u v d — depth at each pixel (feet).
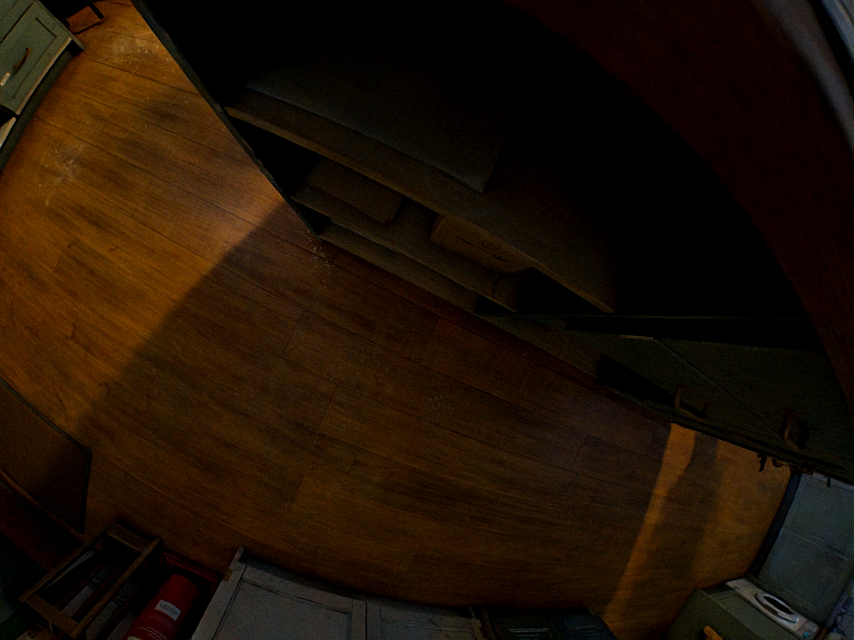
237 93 0.794
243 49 0.712
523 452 3.294
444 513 3.093
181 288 2.589
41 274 2.158
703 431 2.834
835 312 0.205
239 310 2.717
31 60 1.527
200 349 2.624
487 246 1.466
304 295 2.852
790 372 0.504
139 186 2.471
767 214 0.187
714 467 4.165
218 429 2.637
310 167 1.666
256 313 2.752
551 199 1.008
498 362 3.240
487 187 0.958
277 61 0.805
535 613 3.290
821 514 3.881
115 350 2.403
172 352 2.556
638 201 1.101
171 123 2.536
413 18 0.903
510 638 2.583
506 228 0.968
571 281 1.016
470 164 0.932
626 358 1.311
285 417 2.787
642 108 1.141
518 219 0.978
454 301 2.812
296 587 2.404
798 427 0.792
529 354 3.318
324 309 2.889
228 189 2.696
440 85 0.917
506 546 3.247
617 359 1.431
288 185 1.573
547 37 1.041
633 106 1.127
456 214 0.935
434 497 3.074
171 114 2.531
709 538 4.258
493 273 1.882
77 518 2.108
